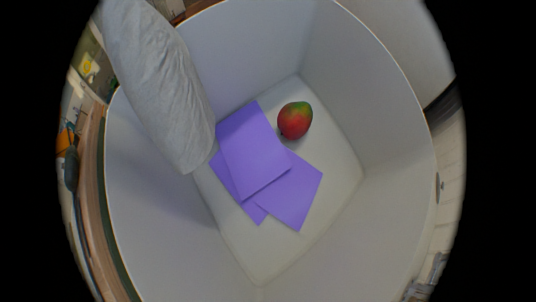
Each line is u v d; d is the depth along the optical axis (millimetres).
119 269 53
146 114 96
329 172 396
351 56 250
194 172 393
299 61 427
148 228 128
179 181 292
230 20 192
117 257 60
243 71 326
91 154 66
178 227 200
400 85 154
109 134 102
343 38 238
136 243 91
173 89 112
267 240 350
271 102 451
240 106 434
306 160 405
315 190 365
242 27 220
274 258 336
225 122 415
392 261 93
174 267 132
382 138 271
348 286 136
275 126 430
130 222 98
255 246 345
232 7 170
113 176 95
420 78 151
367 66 222
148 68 77
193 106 150
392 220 153
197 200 334
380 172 306
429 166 101
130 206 111
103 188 83
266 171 362
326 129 431
